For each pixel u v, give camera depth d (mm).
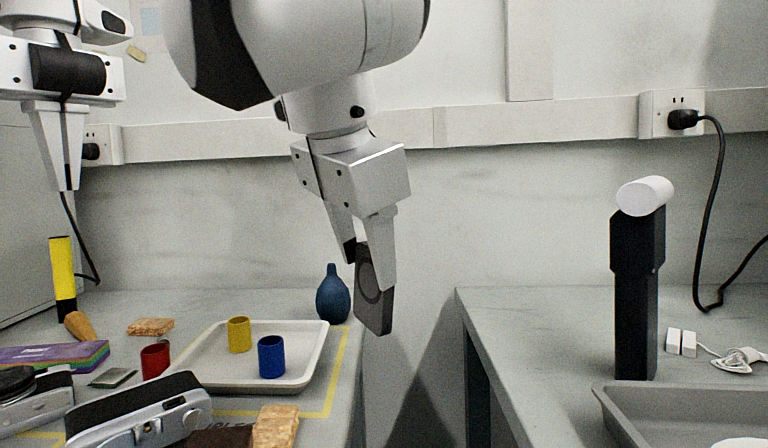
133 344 603
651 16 730
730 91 705
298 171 456
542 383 453
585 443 359
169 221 868
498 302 699
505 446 834
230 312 713
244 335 552
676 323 585
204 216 859
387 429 859
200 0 191
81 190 884
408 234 815
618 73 745
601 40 743
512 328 595
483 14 761
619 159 758
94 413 353
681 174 749
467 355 734
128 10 835
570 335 564
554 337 561
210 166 847
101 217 885
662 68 736
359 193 353
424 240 812
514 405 418
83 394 476
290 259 847
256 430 376
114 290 898
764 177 734
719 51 723
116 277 894
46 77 412
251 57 224
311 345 564
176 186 859
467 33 767
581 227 777
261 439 362
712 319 593
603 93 751
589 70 750
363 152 365
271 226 845
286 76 246
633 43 737
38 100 433
